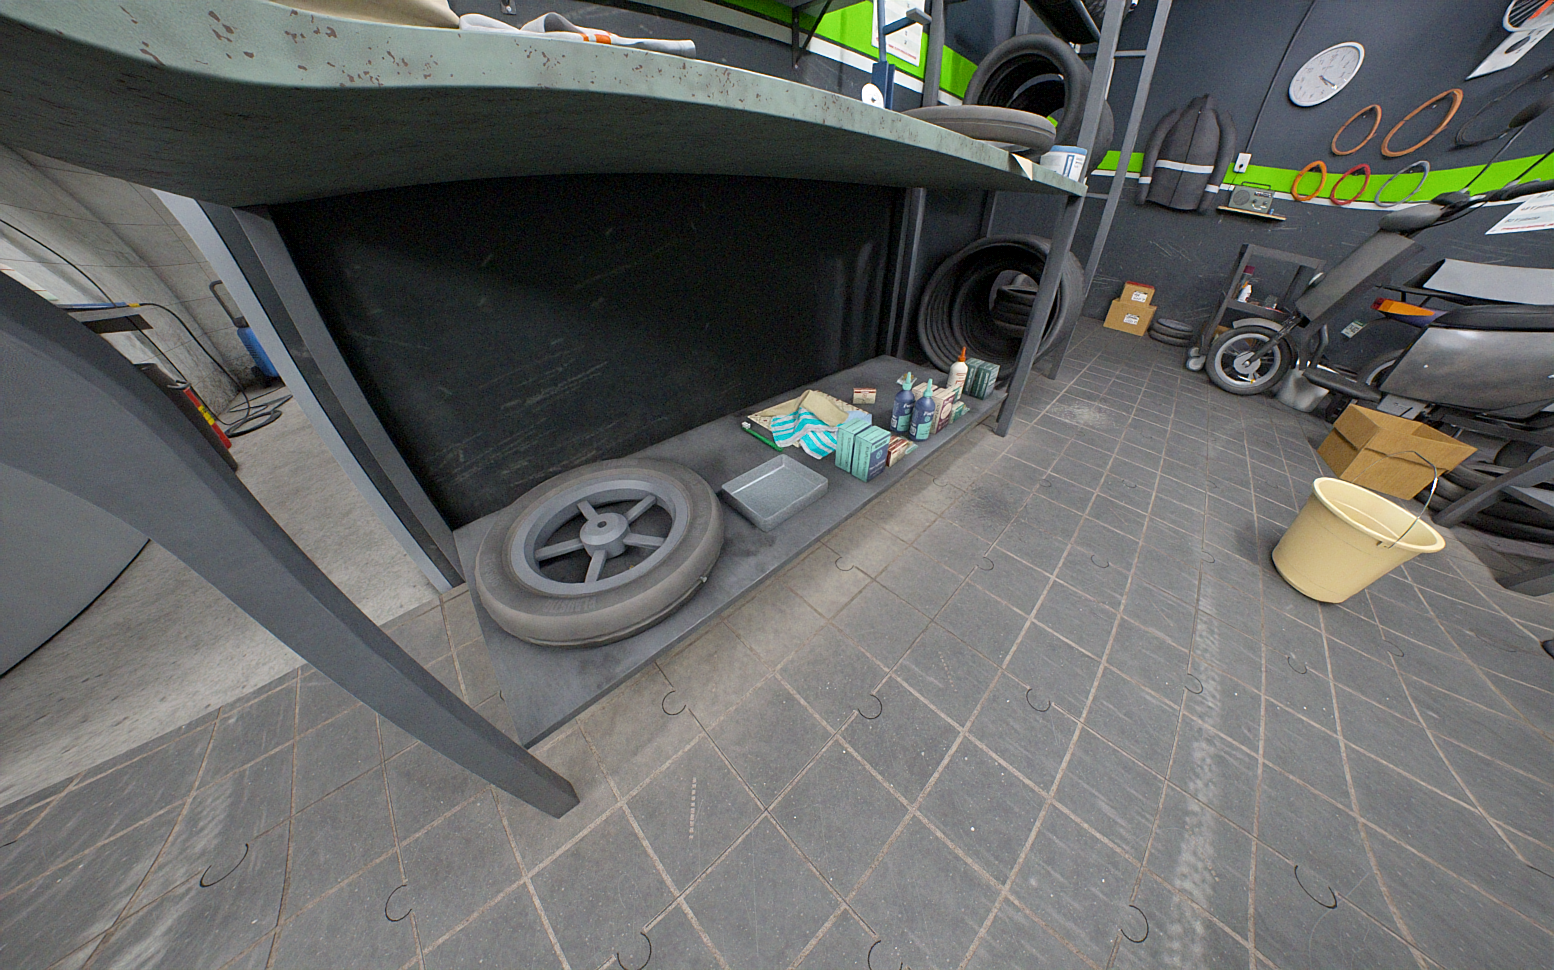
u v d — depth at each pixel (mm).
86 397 127
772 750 634
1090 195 1540
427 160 365
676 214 890
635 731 652
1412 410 1275
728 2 727
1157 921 406
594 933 426
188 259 1676
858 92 1070
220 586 181
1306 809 477
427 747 598
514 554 653
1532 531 943
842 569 962
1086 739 627
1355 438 1229
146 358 1367
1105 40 838
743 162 667
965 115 720
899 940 429
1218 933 383
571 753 616
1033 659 759
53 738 531
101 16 105
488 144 339
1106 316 3198
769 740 647
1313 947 365
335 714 617
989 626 826
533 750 615
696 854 512
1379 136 1629
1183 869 449
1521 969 363
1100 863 476
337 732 592
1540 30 1348
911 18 813
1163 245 2683
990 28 1320
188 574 846
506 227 675
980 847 512
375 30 142
